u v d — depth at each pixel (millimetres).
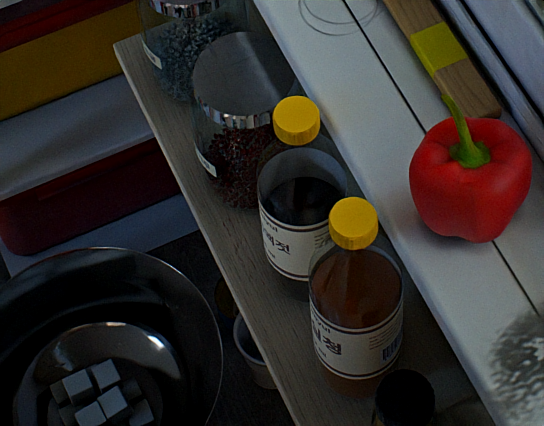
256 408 1661
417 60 1151
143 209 1910
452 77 1125
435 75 1129
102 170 1779
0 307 1637
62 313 1690
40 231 1838
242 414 1658
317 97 1136
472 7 1135
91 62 1639
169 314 1672
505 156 1017
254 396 1670
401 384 1122
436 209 1018
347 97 1133
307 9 1185
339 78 1144
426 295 1042
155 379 1683
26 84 1617
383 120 1120
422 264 1047
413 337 1254
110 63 1656
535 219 1065
